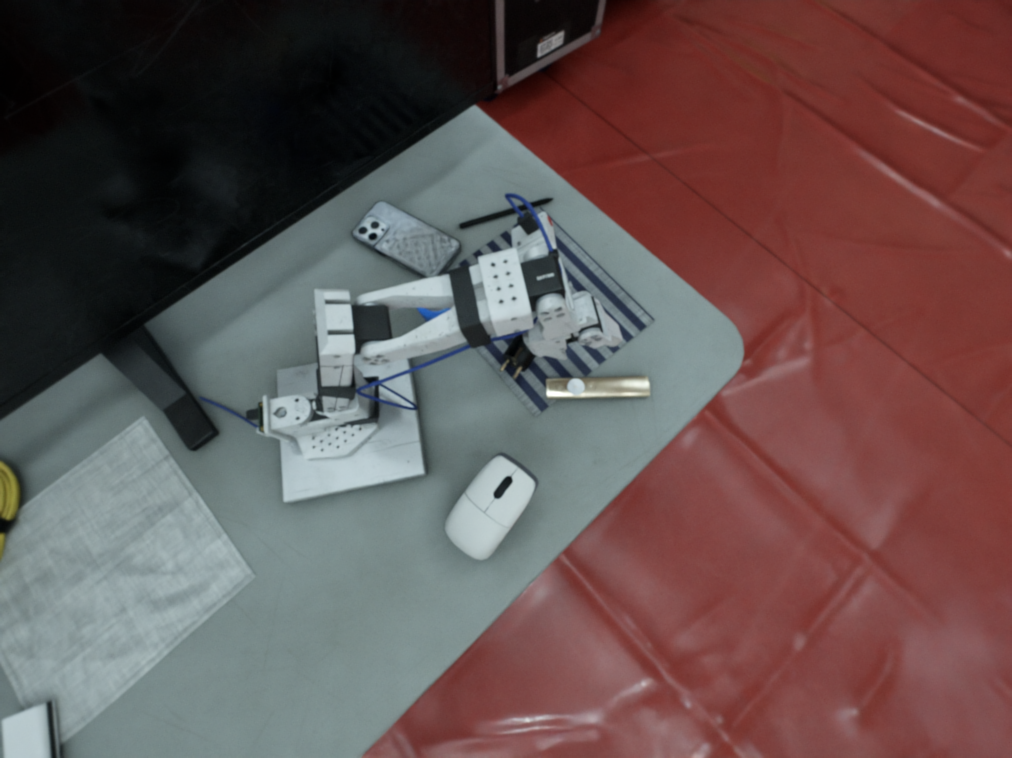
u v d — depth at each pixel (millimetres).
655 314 603
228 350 588
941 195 1551
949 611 1159
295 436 517
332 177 524
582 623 1153
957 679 1113
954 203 1541
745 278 1454
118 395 570
